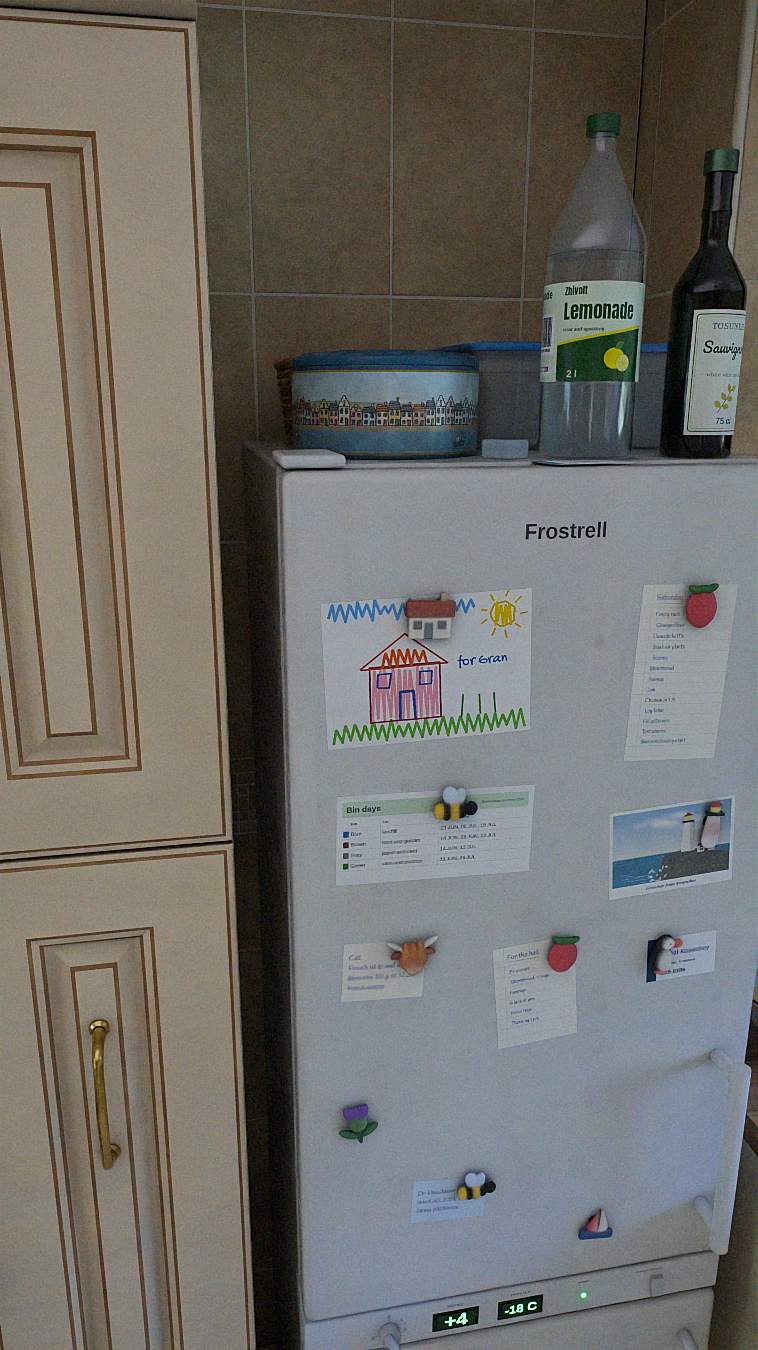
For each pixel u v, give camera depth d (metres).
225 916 1.003
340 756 0.948
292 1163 1.195
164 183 0.804
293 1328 1.344
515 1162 1.135
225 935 1.009
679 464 0.956
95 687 0.915
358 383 0.975
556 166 1.414
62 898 0.962
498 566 0.925
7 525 0.865
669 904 1.074
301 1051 1.037
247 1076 1.746
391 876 0.996
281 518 0.894
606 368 0.962
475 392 1.038
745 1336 1.325
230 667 1.528
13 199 0.787
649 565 0.955
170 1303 1.134
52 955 0.990
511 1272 1.182
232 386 1.412
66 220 0.805
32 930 0.966
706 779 1.038
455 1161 1.117
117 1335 1.128
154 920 0.989
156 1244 1.115
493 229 1.422
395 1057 1.060
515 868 1.022
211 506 0.886
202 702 0.934
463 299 1.442
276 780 1.119
